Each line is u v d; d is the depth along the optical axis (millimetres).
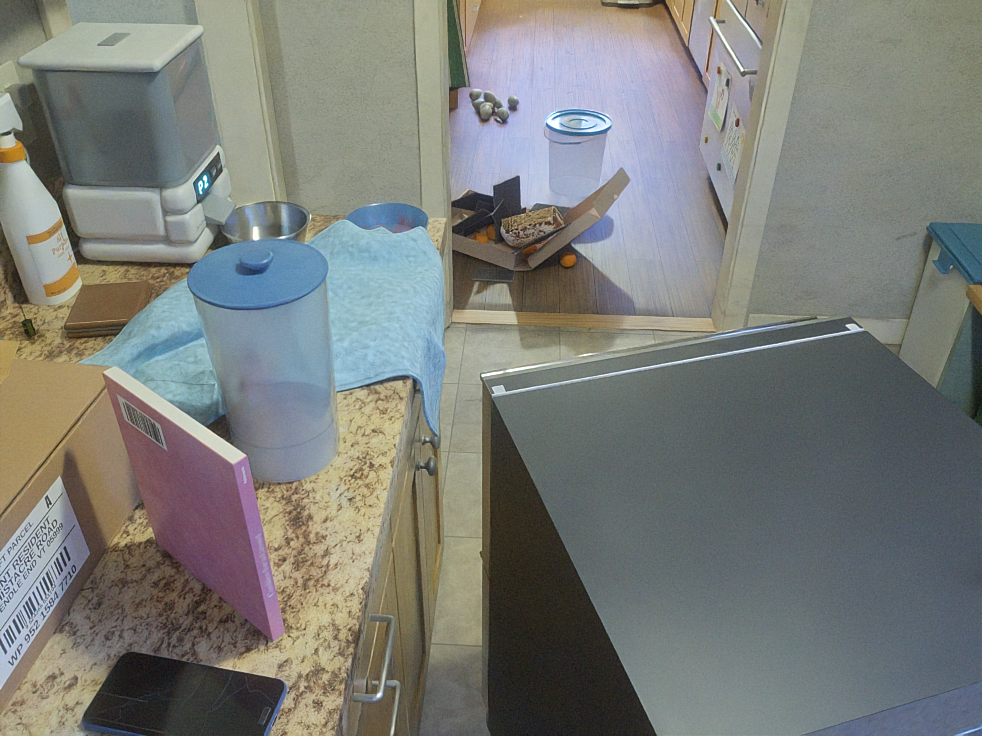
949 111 2305
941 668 824
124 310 1152
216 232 1341
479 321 2823
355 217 1369
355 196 2552
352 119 2413
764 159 2398
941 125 2328
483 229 3304
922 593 898
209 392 1010
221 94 2315
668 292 2988
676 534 963
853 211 2489
